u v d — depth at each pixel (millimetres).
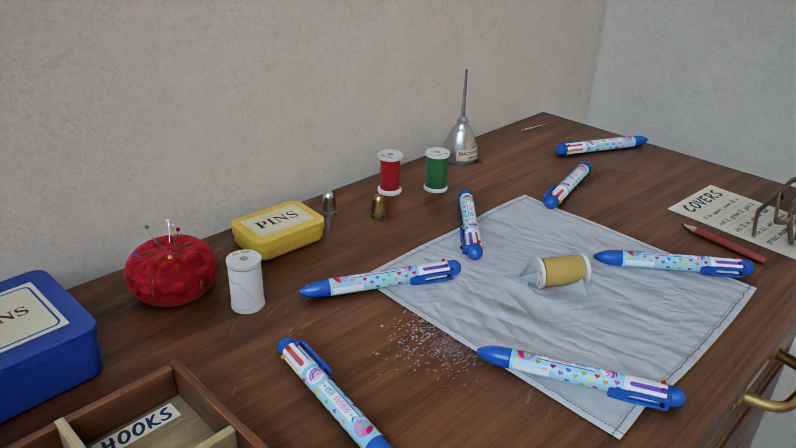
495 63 897
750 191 758
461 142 795
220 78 601
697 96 1001
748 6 910
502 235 647
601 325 521
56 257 551
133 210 587
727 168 817
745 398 599
